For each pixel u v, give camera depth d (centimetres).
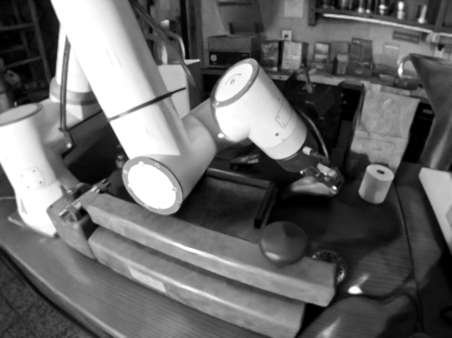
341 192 51.5
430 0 121.7
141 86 23.0
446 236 35.6
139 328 28.2
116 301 31.4
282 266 23.5
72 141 45.1
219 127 32.3
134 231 29.4
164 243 27.9
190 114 35.2
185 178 26.4
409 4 130.7
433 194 43.9
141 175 26.3
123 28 21.0
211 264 26.3
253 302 25.8
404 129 46.0
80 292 32.1
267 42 156.6
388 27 146.7
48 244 39.6
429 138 25.3
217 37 161.4
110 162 64.3
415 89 139.4
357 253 37.5
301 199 50.0
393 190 51.2
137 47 22.3
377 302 28.9
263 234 23.0
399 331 25.2
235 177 48.4
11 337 91.0
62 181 44.2
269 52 160.0
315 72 166.9
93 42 20.2
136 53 22.3
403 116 44.7
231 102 28.2
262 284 24.6
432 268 32.6
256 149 68.8
